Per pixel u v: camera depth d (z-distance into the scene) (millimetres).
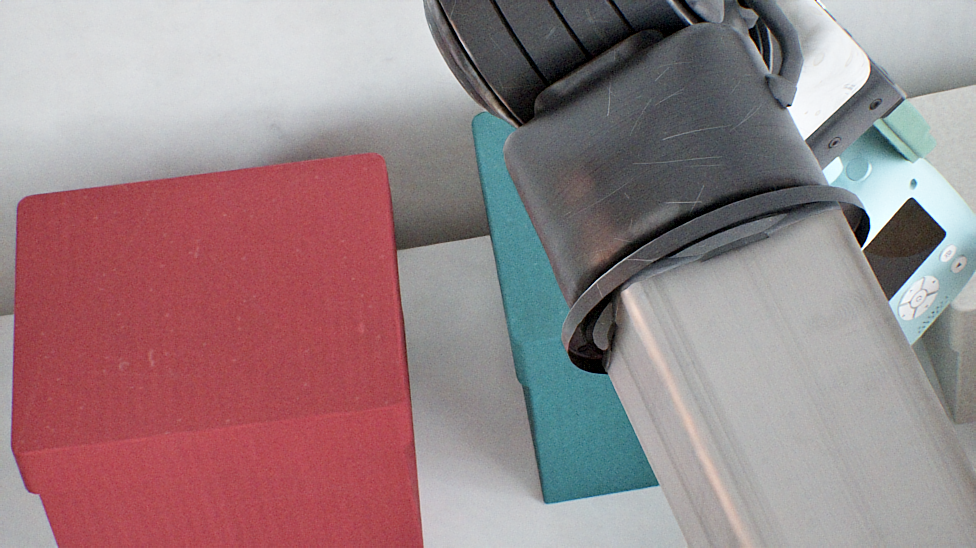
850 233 790
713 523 775
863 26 1415
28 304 1306
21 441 1257
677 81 799
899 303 1038
